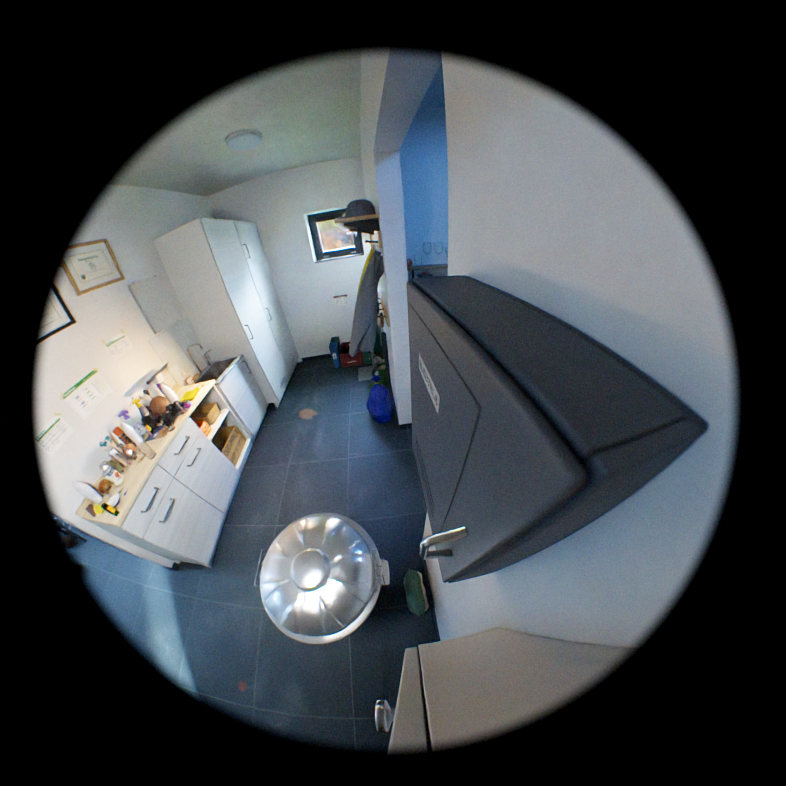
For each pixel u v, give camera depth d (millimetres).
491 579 257
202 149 907
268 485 1798
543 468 57
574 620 101
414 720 60
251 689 662
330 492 1718
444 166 1262
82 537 1198
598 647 71
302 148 1397
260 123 869
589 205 71
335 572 688
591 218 73
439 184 1357
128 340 1106
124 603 872
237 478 1838
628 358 76
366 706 642
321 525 848
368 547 796
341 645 899
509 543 83
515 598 189
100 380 891
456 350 119
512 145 100
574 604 105
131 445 987
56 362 603
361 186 2050
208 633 872
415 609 800
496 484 89
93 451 799
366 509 1583
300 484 1793
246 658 797
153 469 956
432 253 1737
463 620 409
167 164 874
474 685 84
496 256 169
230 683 665
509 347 90
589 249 82
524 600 171
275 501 1673
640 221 51
